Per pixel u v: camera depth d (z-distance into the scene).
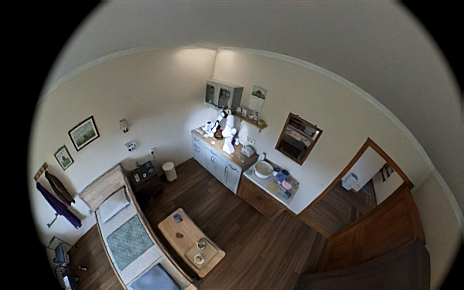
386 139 0.940
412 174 0.768
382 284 0.335
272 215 2.171
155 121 1.650
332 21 0.155
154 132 1.746
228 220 2.208
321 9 0.120
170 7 0.141
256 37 0.663
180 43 1.048
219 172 2.526
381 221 1.103
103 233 0.861
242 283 1.470
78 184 0.673
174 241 1.101
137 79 0.982
